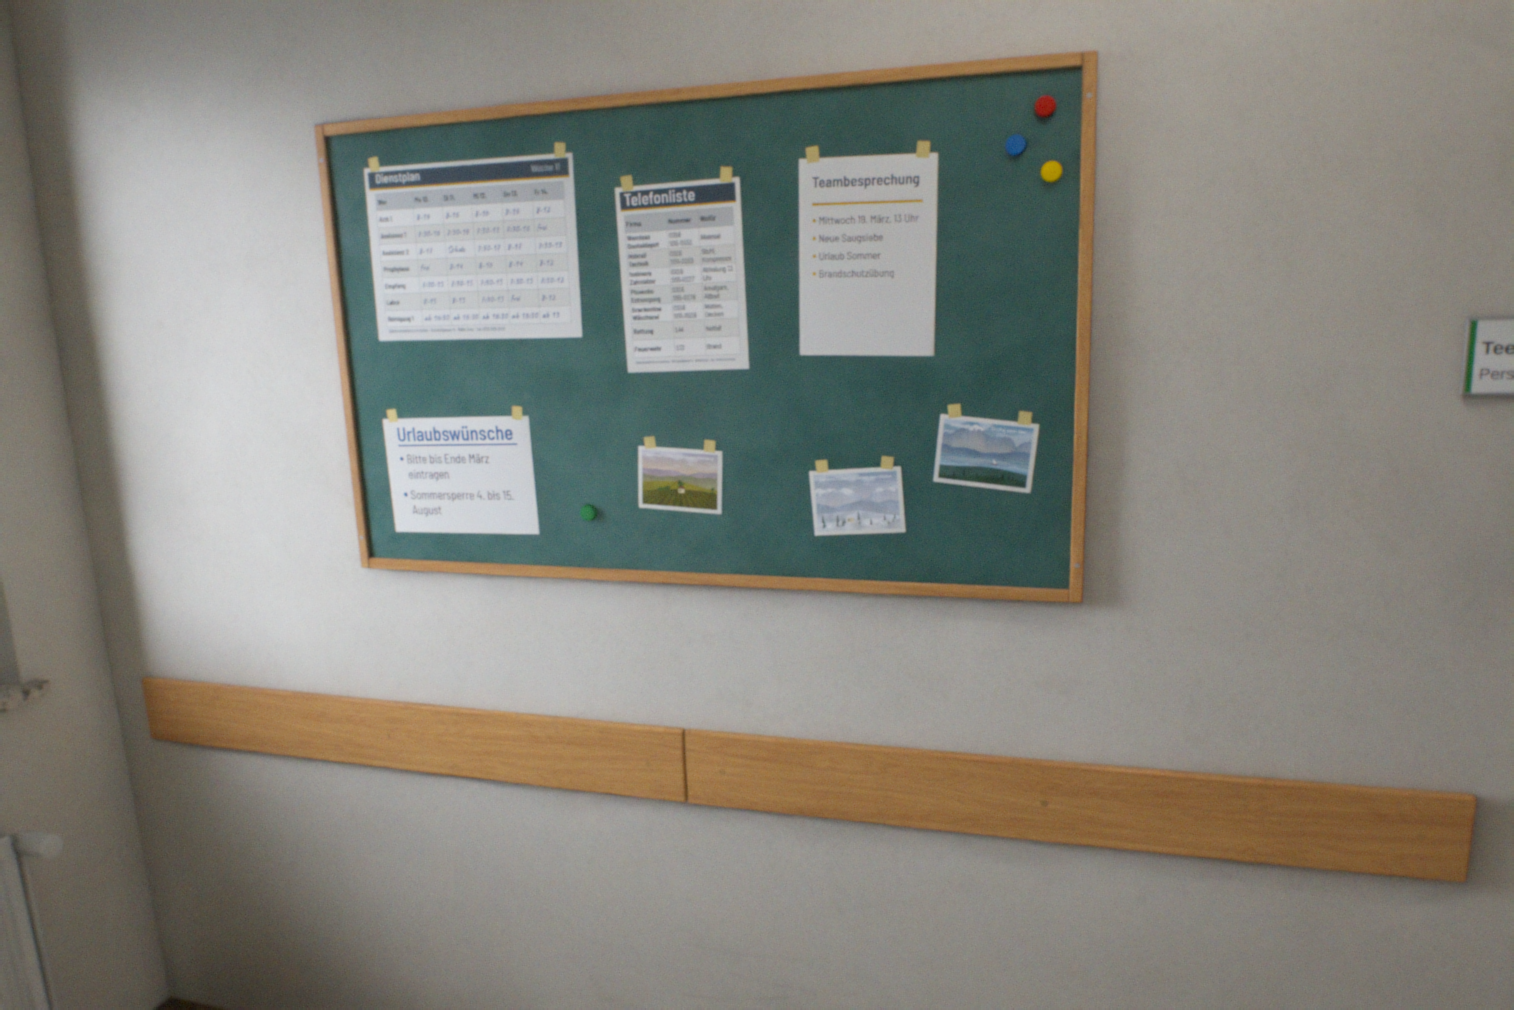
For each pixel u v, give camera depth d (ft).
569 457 5.754
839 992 6.018
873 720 5.609
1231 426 4.803
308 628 6.572
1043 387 4.967
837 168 5.026
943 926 5.742
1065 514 5.059
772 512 5.484
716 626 5.758
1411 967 5.065
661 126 5.230
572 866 6.368
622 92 5.294
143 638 7.000
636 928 6.329
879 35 4.889
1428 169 4.368
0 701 6.234
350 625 6.472
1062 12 4.648
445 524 6.067
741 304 5.299
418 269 5.778
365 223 5.818
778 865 5.958
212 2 5.858
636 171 5.315
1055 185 4.767
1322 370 4.646
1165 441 4.900
